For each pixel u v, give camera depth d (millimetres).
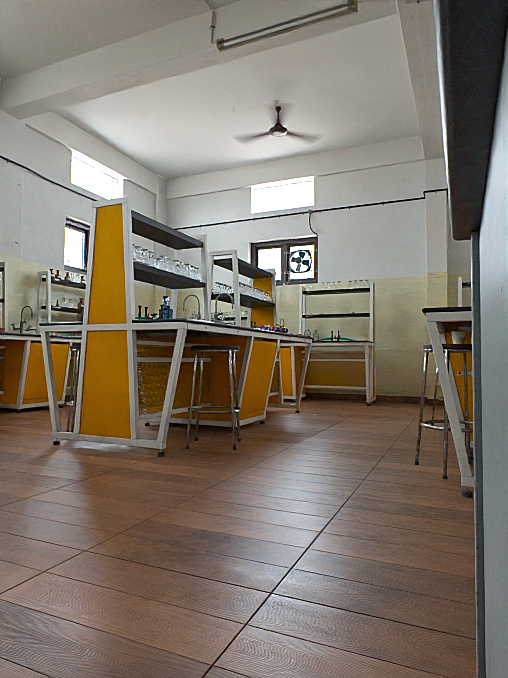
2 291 4961
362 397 6550
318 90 5312
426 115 4992
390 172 6537
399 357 6375
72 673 859
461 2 274
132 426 2829
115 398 2900
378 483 2188
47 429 3735
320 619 1043
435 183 6054
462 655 919
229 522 1653
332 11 3562
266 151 6888
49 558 1347
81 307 6283
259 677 851
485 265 576
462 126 419
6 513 1730
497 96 367
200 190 7725
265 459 2694
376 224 6583
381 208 6565
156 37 4333
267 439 3353
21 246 5364
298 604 1106
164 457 2722
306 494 2002
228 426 3647
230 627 1009
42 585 1188
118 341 2911
